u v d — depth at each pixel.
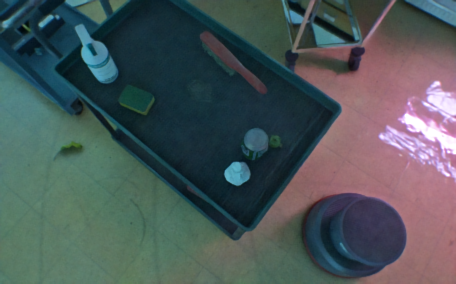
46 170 1.779
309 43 1.869
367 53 2.071
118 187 1.754
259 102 1.047
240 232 1.074
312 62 2.041
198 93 1.055
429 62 2.055
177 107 1.037
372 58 2.059
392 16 2.175
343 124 1.900
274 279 1.609
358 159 1.828
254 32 2.113
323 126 1.024
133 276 1.603
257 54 1.087
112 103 1.038
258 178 0.962
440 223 1.714
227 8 2.176
